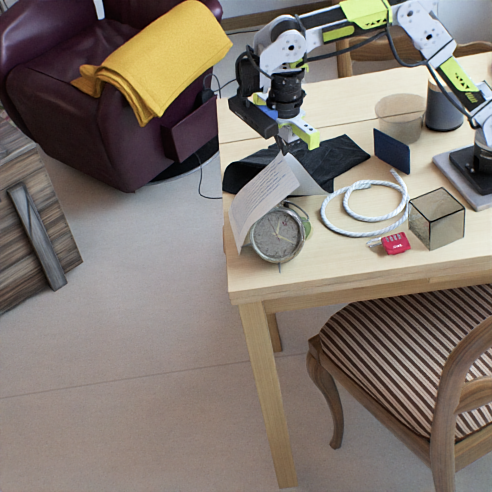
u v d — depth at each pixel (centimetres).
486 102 156.7
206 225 288.1
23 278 266.1
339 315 184.6
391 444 213.0
